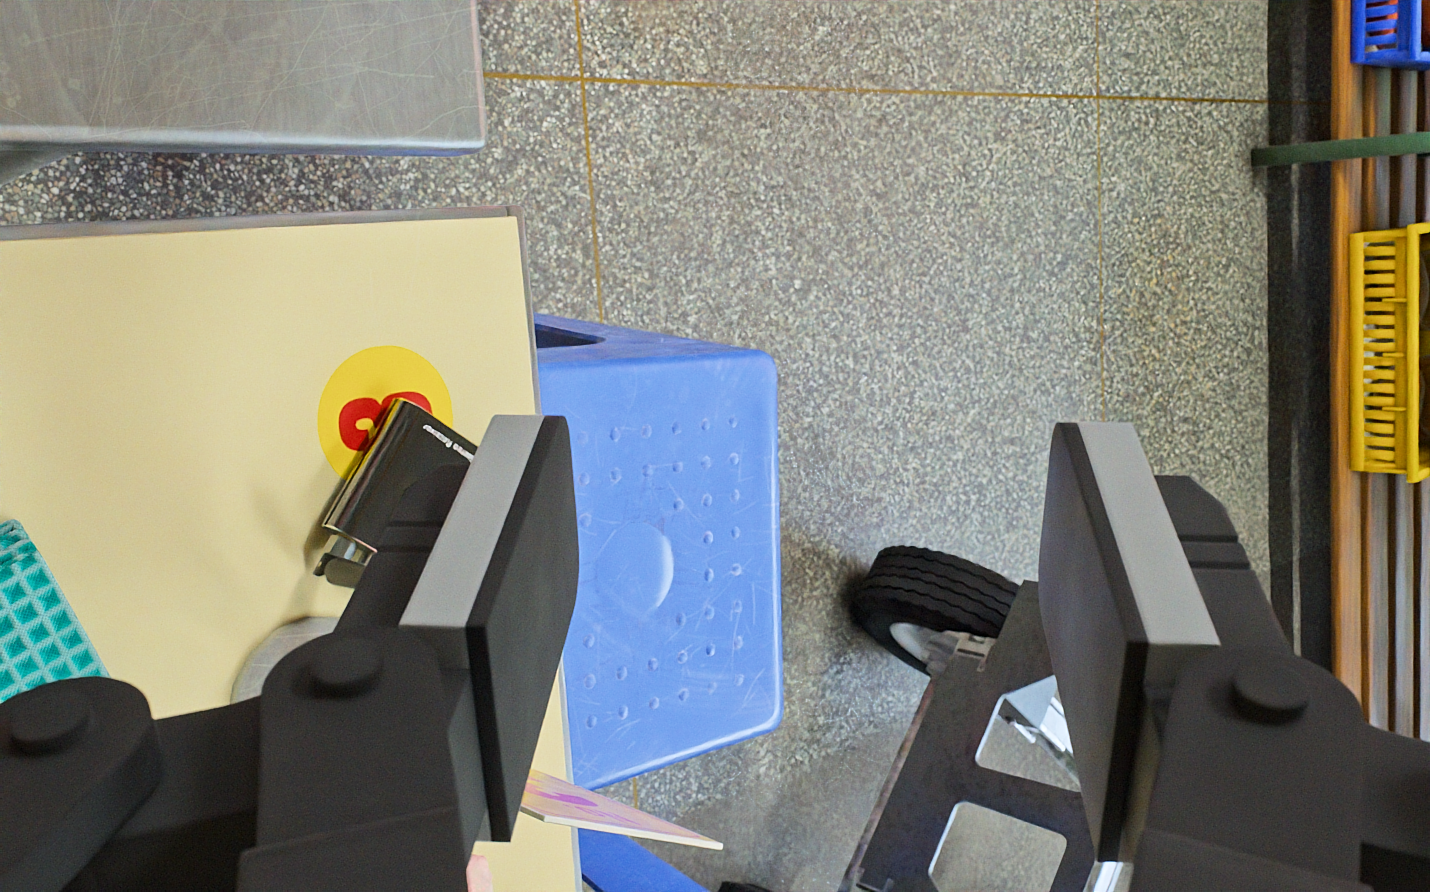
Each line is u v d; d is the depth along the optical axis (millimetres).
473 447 487
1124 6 2061
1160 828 87
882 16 1709
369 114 472
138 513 429
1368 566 2415
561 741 543
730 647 966
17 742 94
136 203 1126
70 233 412
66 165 1089
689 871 1579
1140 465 127
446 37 490
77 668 399
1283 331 2459
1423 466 2310
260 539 455
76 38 409
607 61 1431
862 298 1717
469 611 109
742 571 969
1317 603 2613
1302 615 2575
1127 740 109
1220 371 2322
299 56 455
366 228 474
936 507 1842
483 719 112
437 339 494
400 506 130
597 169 1430
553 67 1387
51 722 95
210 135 437
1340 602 2350
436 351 494
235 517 449
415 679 100
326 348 466
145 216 1131
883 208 1733
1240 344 2361
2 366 401
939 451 1839
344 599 477
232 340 445
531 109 1372
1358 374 2305
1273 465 2466
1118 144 2075
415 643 104
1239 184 2323
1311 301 2523
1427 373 2328
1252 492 2421
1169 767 92
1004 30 1873
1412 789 97
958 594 1574
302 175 1217
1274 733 94
